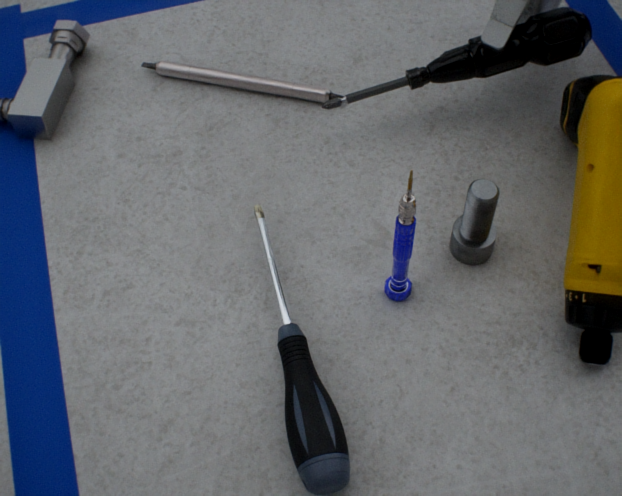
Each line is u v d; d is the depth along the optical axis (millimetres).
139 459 484
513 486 470
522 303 542
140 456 485
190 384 512
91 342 531
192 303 547
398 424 494
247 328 535
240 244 574
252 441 490
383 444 487
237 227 583
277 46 692
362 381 512
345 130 635
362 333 531
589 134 493
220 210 592
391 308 542
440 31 700
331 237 576
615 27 700
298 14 716
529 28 586
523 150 620
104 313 544
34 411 503
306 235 577
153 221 587
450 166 612
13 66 686
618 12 713
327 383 511
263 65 679
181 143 630
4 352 527
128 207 595
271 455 485
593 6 717
